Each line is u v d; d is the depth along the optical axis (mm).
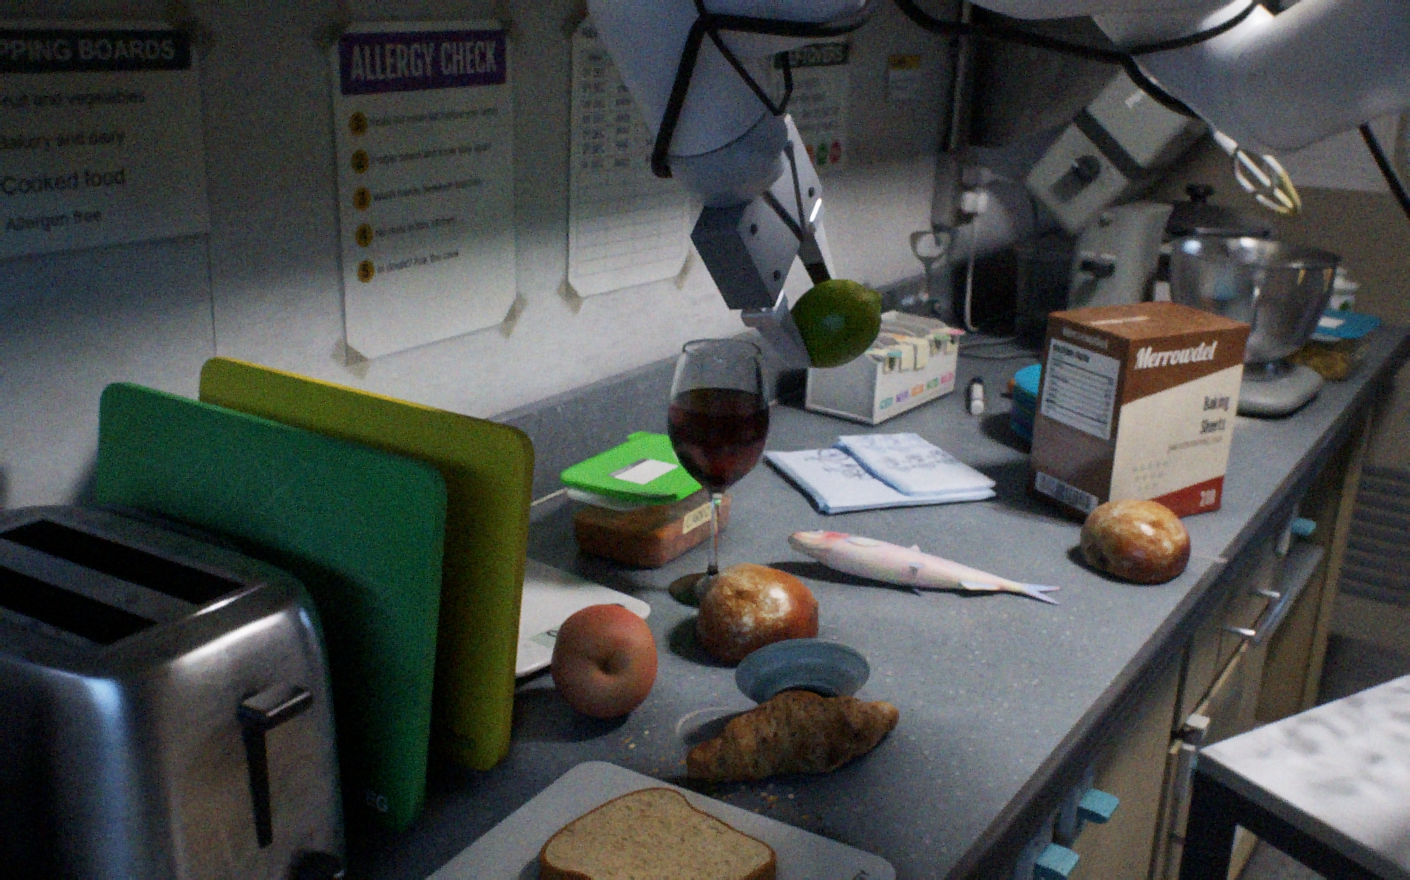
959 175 2115
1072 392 1429
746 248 844
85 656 674
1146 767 1378
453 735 935
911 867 865
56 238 955
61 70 934
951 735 1020
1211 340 1411
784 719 950
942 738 1016
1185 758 1504
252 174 1083
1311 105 851
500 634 903
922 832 902
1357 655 2729
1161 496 1445
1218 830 1024
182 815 687
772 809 919
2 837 701
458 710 930
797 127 1758
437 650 933
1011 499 1501
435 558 817
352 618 851
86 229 972
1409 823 943
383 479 825
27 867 697
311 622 752
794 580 1138
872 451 1581
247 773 717
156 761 672
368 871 838
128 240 1001
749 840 840
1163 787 1499
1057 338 1441
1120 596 1271
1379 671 2714
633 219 1506
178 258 1043
